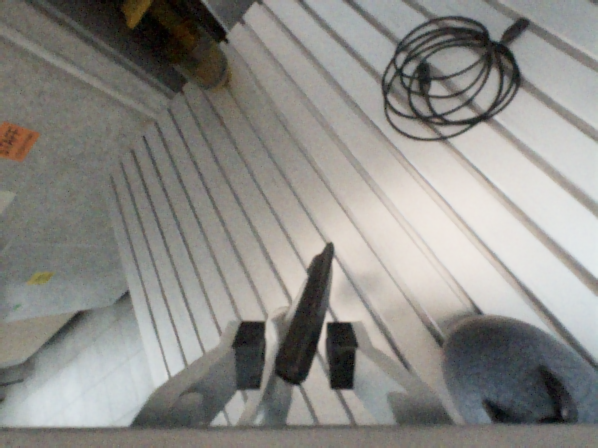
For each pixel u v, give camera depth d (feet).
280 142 1.207
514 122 0.807
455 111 0.888
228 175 1.327
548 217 0.738
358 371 0.260
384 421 0.205
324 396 0.949
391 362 0.239
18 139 1.892
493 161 0.818
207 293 1.276
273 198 1.179
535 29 0.836
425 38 0.971
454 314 0.806
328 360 0.289
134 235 1.616
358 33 1.103
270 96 1.275
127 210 1.689
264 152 1.241
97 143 2.217
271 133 1.239
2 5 1.352
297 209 1.114
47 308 4.855
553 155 0.753
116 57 1.896
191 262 1.368
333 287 0.993
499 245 0.780
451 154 0.877
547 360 0.424
